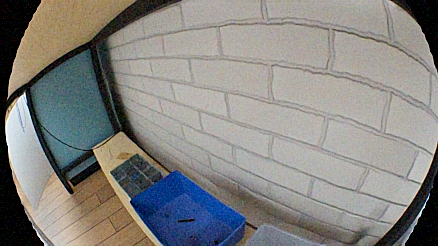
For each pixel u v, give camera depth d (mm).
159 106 709
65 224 579
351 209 320
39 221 440
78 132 867
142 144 1154
